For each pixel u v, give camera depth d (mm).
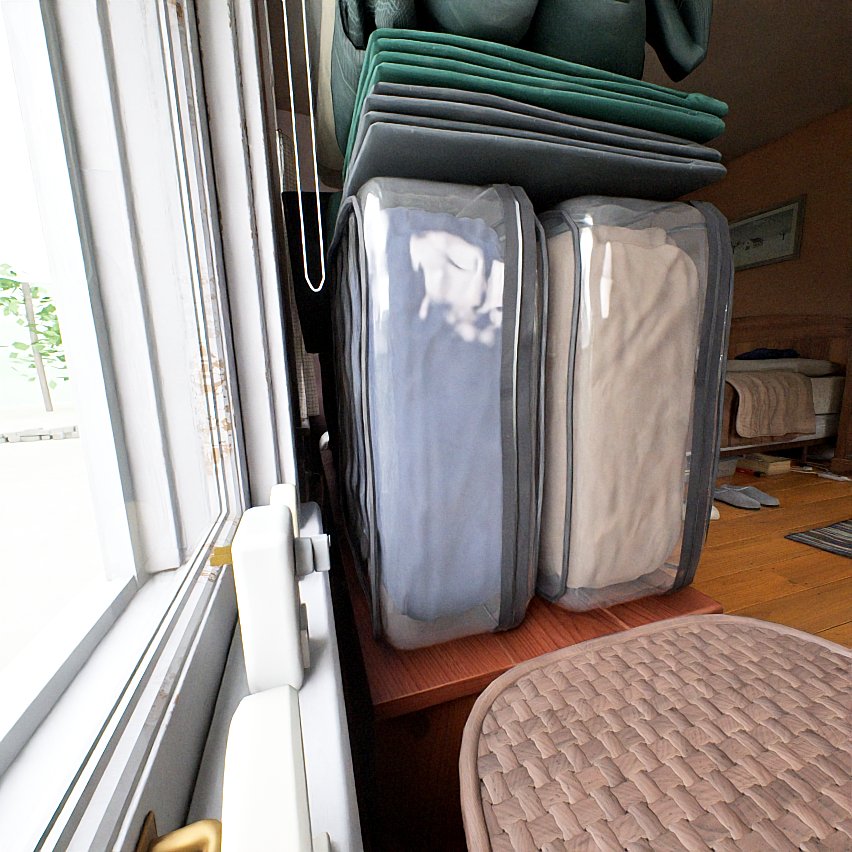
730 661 305
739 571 1507
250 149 437
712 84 2401
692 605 516
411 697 395
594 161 384
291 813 110
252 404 460
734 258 3404
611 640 328
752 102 2590
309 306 944
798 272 2988
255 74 428
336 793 199
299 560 263
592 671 300
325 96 553
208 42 398
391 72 322
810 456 2991
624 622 488
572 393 415
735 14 1906
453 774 453
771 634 333
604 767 230
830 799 210
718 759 232
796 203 2957
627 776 226
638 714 263
